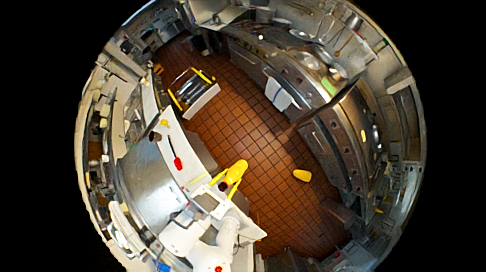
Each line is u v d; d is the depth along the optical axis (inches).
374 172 21.02
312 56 23.39
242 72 60.75
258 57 32.75
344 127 21.94
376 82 13.08
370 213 19.59
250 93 59.68
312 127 38.24
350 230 41.63
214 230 19.57
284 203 55.76
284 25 21.40
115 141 17.27
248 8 18.42
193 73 61.17
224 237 13.37
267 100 59.40
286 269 28.15
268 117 58.76
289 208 55.50
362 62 10.01
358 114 22.40
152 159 19.32
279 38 24.02
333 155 34.40
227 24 26.31
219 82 60.30
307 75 22.95
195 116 58.92
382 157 20.57
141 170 16.64
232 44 35.50
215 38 41.43
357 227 29.60
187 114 53.25
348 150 25.68
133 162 15.77
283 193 56.18
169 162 21.33
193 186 21.02
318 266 29.04
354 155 22.37
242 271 14.48
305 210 55.23
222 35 34.43
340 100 20.82
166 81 61.30
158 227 13.08
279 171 56.97
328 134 34.42
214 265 3.26
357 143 22.81
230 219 19.73
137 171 15.82
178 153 21.47
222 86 60.08
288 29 26.22
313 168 56.97
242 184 56.59
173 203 18.24
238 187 56.47
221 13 23.08
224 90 59.88
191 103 52.74
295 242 53.18
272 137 58.09
